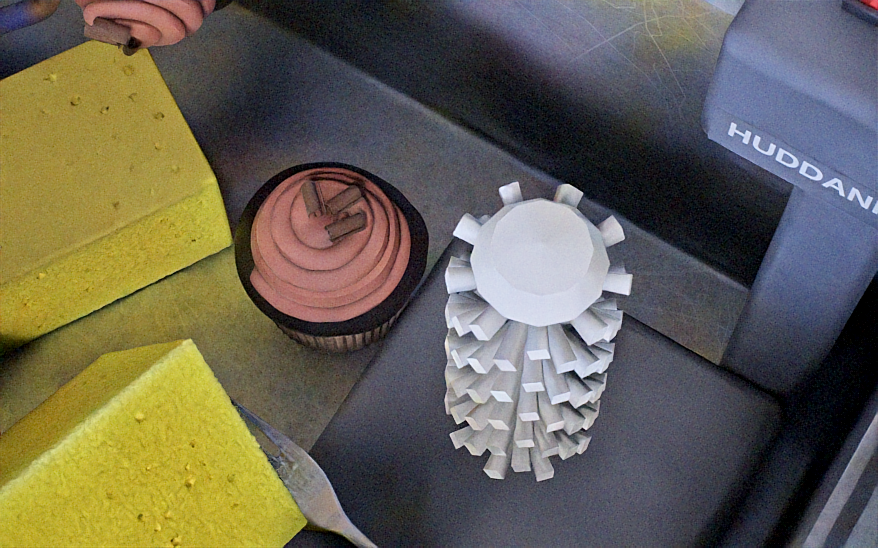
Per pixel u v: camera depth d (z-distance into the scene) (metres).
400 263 0.615
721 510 0.589
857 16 0.439
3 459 0.531
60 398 0.562
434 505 0.589
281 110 0.682
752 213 0.607
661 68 0.561
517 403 0.530
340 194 0.601
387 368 0.607
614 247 0.660
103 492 0.521
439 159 0.674
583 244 0.463
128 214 0.606
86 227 0.604
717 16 0.519
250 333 0.648
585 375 0.493
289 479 0.591
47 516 0.510
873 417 0.468
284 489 0.559
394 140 0.677
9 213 0.606
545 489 0.591
